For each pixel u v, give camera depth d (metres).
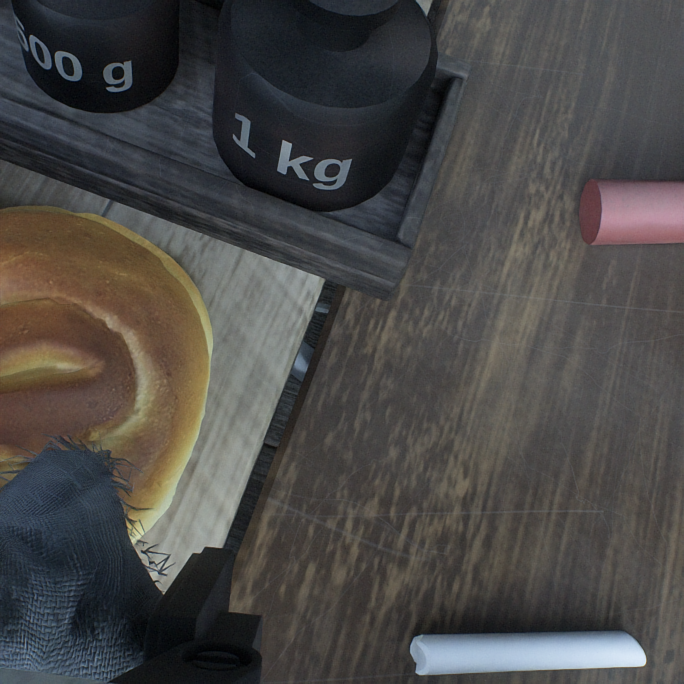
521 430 0.267
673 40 0.350
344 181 0.256
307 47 0.234
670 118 0.332
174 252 0.270
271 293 0.271
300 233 0.256
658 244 0.306
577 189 0.310
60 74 0.256
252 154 0.253
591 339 0.285
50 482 0.164
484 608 0.243
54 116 0.255
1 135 0.259
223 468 0.245
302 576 0.237
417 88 0.240
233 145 0.258
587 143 0.319
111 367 0.203
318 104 0.229
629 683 0.241
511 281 0.289
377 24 0.223
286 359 0.262
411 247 0.261
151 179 0.255
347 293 0.276
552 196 0.306
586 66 0.335
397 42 0.242
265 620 0.231
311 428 0.255
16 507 0.157
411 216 0.263
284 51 0.233
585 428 0.271
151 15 0.245
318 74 0.232
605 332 0.287
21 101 0.268
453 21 0.332
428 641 0.227
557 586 0.249
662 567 0.257
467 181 0.302
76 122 0.269
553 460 0.265
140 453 0.202
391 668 0.231
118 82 0.259
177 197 0.259
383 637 0.234
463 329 0.278
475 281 0.286
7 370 0.198
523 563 0.250
